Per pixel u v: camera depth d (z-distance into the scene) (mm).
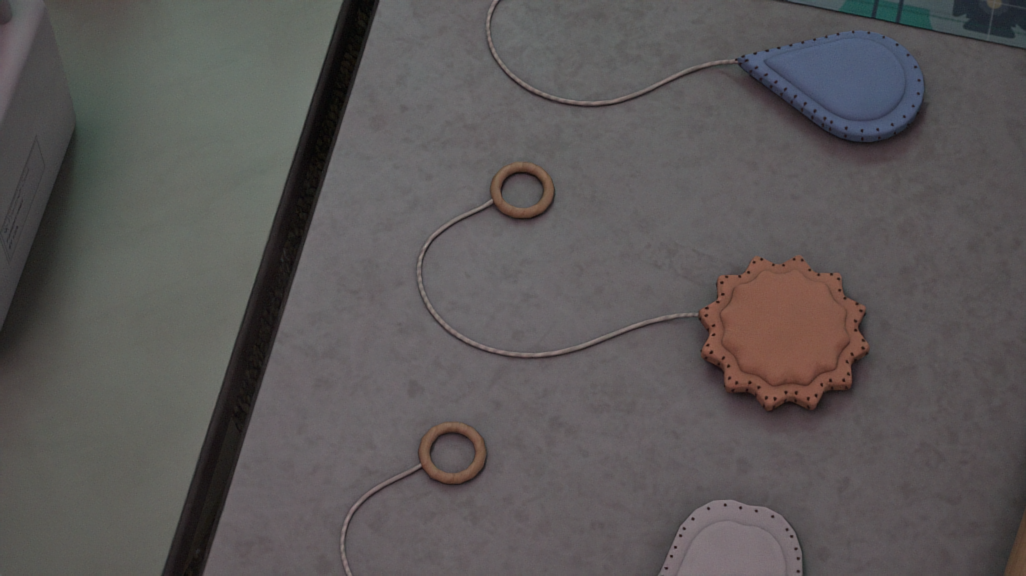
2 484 1067
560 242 1123
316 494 1067
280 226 1130
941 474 1075
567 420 1084
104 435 1078
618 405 1087
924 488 1072
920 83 1149
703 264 1119
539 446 1078
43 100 1083
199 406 1084
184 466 1072
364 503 1065
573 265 1118
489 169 1139
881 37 1160
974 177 1141
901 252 1123
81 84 1157
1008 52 1171
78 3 1177
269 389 1088
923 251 1123
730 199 1134
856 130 1137
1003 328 1106
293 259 1955
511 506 1065
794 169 1141
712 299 1111
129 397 1086
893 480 1073
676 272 1117
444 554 1055
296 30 1172
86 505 1063
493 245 1122
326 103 1176
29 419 1081
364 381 1091
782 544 1046
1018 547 1041
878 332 1105
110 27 1171
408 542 1057
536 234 1125
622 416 1085
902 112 1142
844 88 1143
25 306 1105
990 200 1136
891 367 1097
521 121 1151
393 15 1176
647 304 1109
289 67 1162
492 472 1072
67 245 1119
